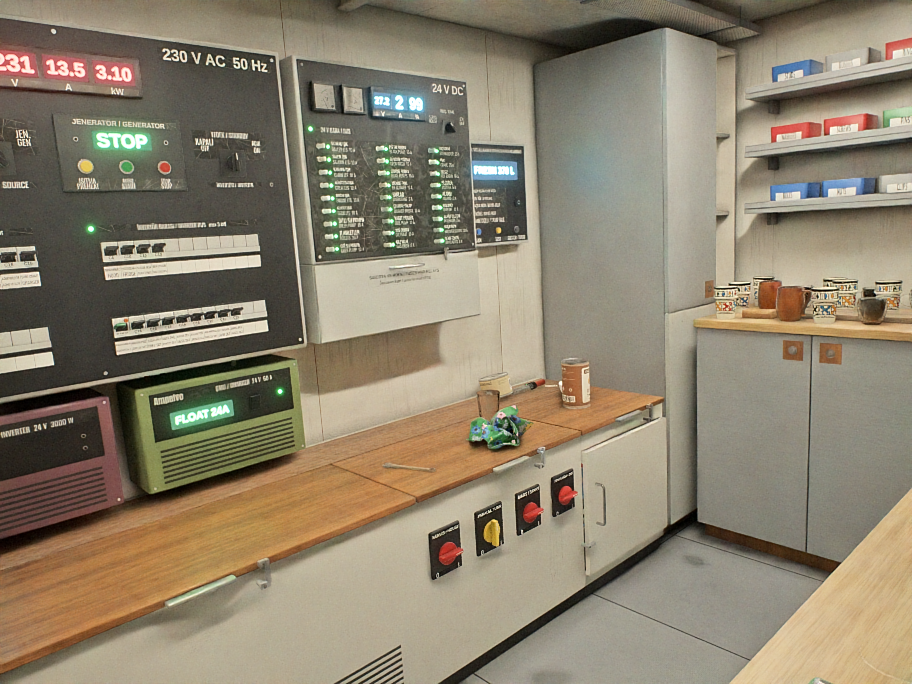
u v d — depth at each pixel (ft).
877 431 7.150
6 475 4.982
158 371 5.574
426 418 8.093
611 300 8.949
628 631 7.055
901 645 2.093
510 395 8.942
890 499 7.163
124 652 4.215
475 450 6.816
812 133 8.321
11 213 4.782
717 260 9.782
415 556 5.814
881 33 7.992
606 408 8.041
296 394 6.585
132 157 5.276
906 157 8.006
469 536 6.253
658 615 7.305
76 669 4.033
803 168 8.848
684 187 8.384
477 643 6.446
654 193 8.250
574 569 7.433
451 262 7.674
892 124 7.595
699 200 8.664
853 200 7.930
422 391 8.404
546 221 9.533
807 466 7.741
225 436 6.123
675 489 8.843
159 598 4.321
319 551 5.141
